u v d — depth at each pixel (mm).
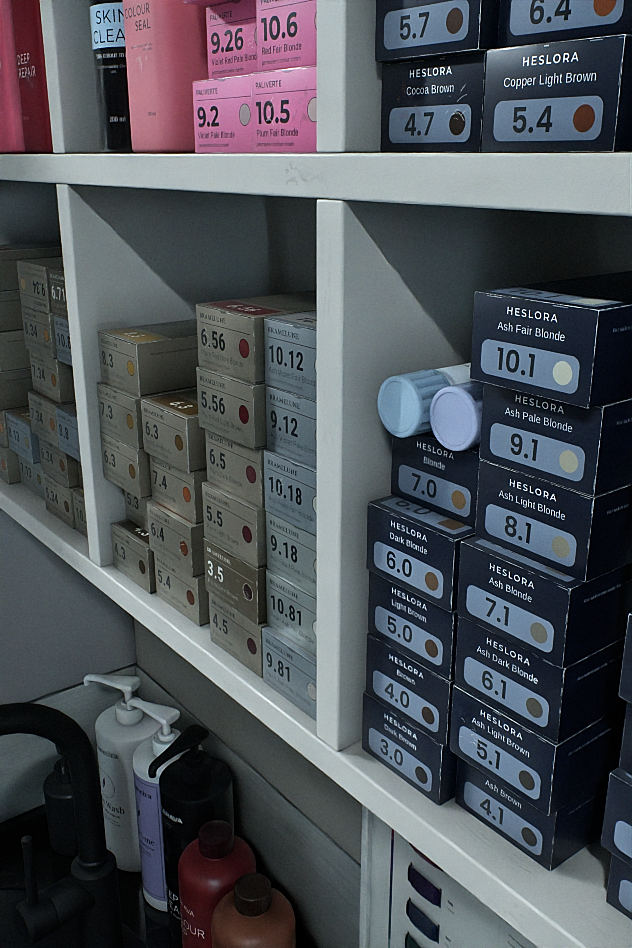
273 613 447
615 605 314
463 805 371
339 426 357
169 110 432
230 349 426
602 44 248
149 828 1031
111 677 1089
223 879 872
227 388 431
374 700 394
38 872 1127
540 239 400
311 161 337
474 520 340
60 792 1127
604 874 338
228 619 479
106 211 529
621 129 252
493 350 300
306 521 408
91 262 531
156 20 420
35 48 531
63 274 569
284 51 354
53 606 1137
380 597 377
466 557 330
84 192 518
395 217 346
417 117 312
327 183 332
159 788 953
